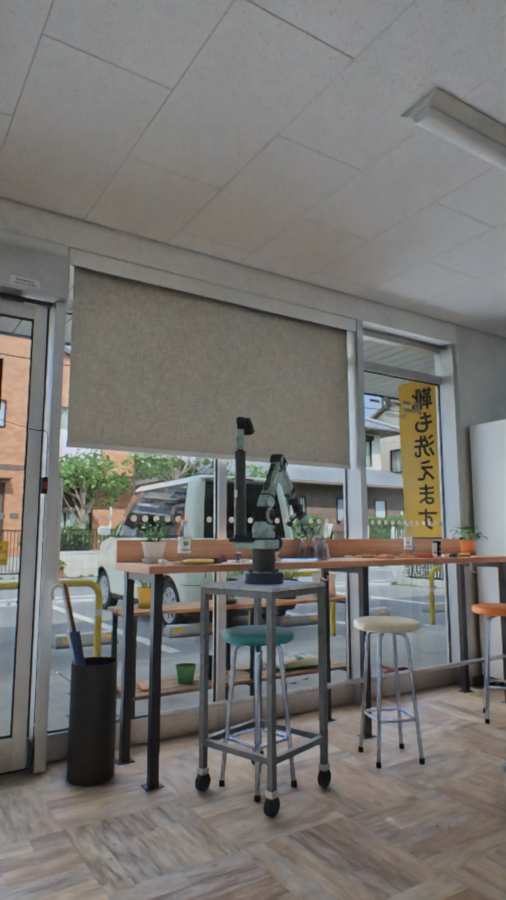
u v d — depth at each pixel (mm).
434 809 2296
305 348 3839
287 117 2314
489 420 4646
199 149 2505
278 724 2673
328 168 2635
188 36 1940
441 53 2008
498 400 4736
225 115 2303
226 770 2680
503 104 2245
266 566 2562
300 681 4330
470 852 1983
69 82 2135
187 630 6306
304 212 2992
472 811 2279
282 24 1894
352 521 3903
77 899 1727
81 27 1905
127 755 2777
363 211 2983
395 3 1820
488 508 4266
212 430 3400
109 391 3101
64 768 2705
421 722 3372
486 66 2064
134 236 3207
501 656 3771
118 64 2054
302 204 2920
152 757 2504
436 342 4497
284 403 3694
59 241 2984
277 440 3632
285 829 2140
